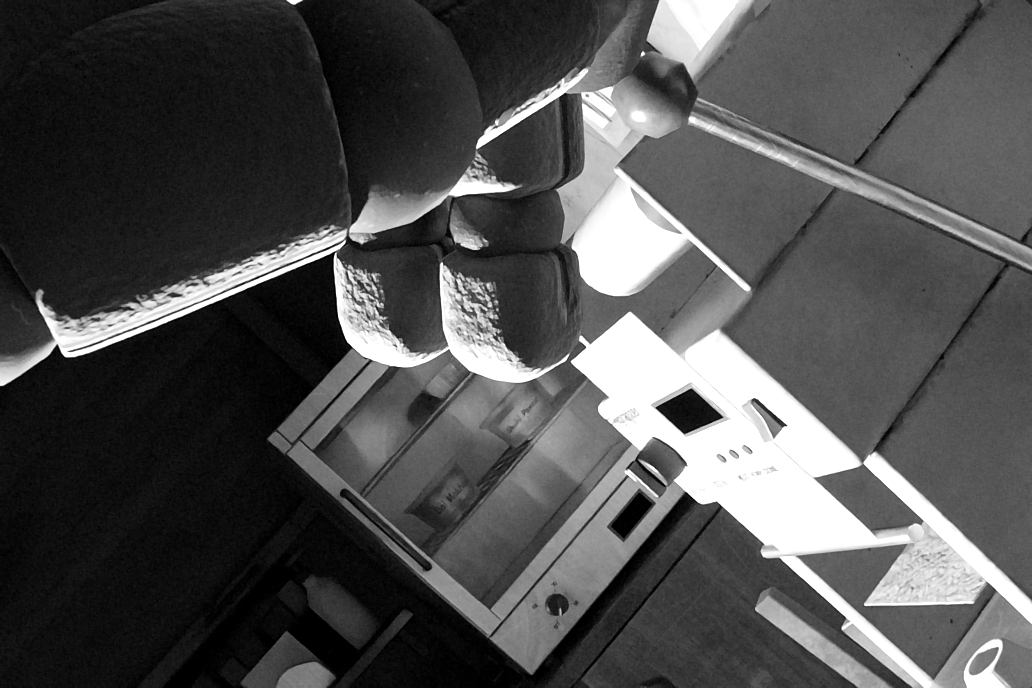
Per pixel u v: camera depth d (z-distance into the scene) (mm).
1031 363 627
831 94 635
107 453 2348
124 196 93
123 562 2299
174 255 97
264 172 99
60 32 94
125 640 2268
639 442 817
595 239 741
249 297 2445
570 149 152
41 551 2277
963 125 649
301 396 2438
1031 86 665
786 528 740
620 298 848
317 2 106
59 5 94
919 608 830
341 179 103
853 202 624
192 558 2328
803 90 632
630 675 1765
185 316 2431
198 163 95
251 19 100
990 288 635
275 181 100
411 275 161
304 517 2369
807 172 591
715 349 608
